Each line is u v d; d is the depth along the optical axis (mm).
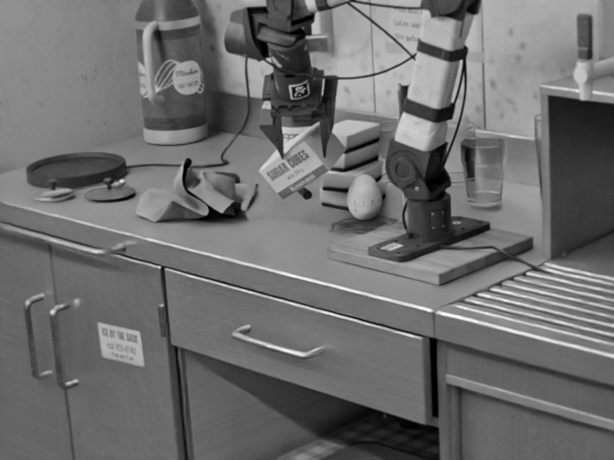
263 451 2671
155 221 2512
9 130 2962
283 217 2503
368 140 2530
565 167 2208
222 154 2869
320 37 2384
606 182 2290
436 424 2140
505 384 2026
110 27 3095
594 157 2257
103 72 3101
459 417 2133
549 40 2523
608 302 2050
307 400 2730
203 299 2388
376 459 2657
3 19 2910
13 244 2726
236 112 3075
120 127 3155
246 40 2289
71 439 2751
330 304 2179
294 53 2268
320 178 2723
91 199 2655
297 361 2270
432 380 2127
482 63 2634
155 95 2951
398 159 2214
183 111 3007
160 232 2462
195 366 2526
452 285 2135
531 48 2553
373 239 2299
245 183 2651
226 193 2556
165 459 2561
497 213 2455
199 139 3040
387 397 2156
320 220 2474
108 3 3081
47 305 2696
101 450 2688
